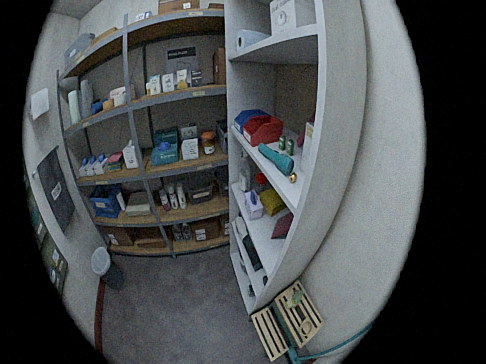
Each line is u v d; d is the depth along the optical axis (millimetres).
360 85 200
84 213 664
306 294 462
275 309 513
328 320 226
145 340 346
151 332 442
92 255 565
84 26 475
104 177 709
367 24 132
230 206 983
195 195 1092
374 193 201
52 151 279
